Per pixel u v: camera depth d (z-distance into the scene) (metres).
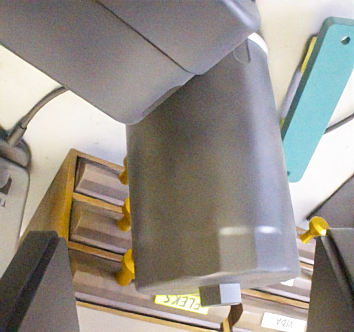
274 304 0.331
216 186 0.200
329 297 0.088
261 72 0.232
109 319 0.257
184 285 0.208
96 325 0.250
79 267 0.256
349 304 0.077
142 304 0.274
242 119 0.213
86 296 0.262
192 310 0.281
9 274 0.087
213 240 0.193
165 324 0.277
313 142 0.305
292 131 0.296
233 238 0.194
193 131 0.208
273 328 0.308
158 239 0.203
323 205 0.381
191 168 0.204
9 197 0.304
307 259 0.381
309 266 0.377
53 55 0.160
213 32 0.155
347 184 0.364
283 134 0.301
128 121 0.183
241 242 0.194
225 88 0.215
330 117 0.291
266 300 0.330
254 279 0.211
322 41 0.252
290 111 0.291
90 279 0.258
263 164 0.210
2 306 0.078
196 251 0.194
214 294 0.214
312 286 0.103
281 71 0.290
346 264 0.085
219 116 0.210
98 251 0.285
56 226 0.293
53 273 0.094
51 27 0.152
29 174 0.343
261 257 0.194
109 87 0.171
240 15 0.152
